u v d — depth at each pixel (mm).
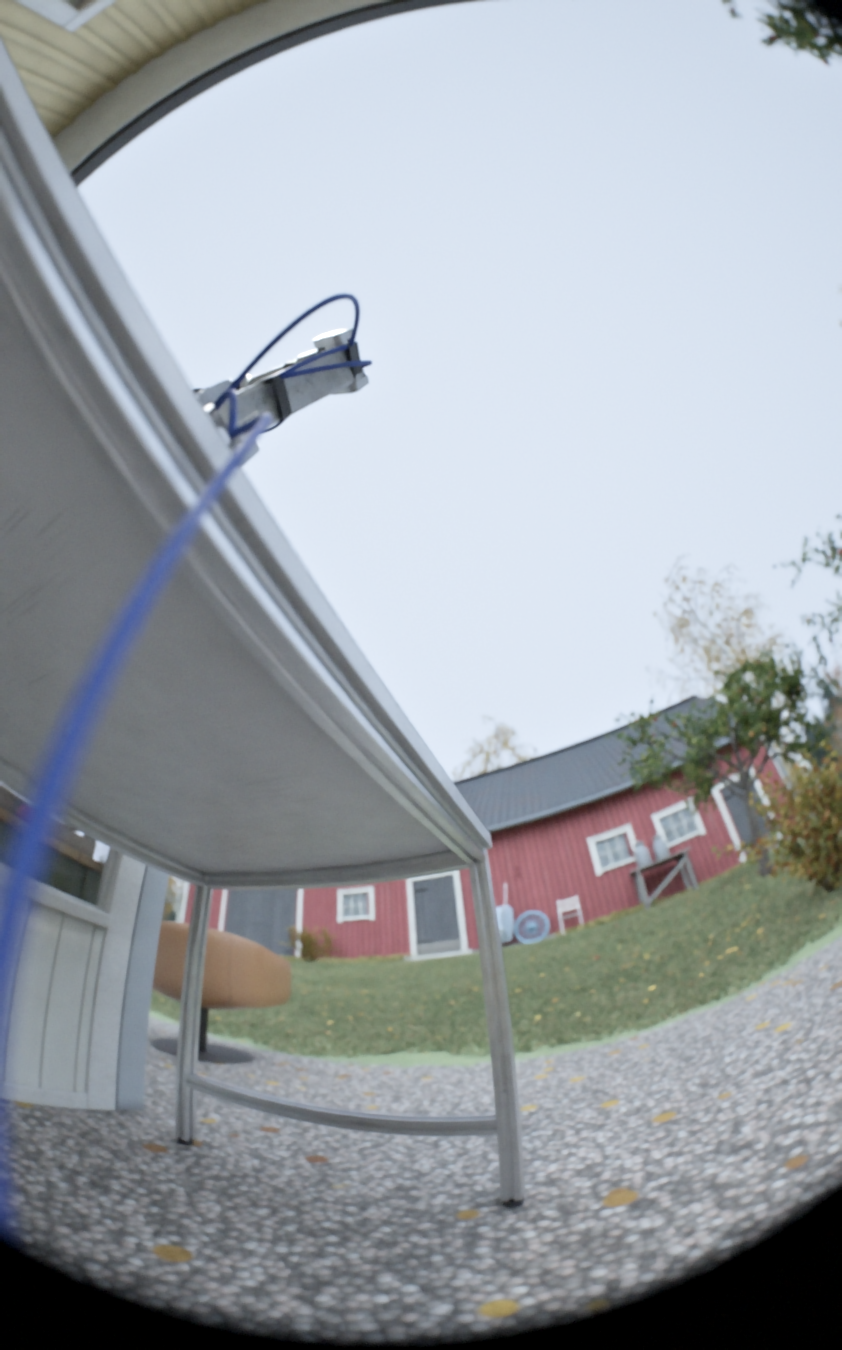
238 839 675
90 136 869
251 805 563
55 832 893
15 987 411
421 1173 286
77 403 174
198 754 465
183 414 221
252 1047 1430
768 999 583
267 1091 769
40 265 120
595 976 2427
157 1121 371
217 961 1383
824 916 938
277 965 1622
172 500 218
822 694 44869
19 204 96
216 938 1467
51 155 99
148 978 735
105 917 730
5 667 363
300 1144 409
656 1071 509
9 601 302
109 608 313
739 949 1416
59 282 135
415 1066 1178
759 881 3142
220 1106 566
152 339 202
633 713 5652
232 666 361
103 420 190
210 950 1412
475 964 5040
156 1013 1839
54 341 154
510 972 3658
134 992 670
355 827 622
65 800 619
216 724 421
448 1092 788
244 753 461
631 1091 451
